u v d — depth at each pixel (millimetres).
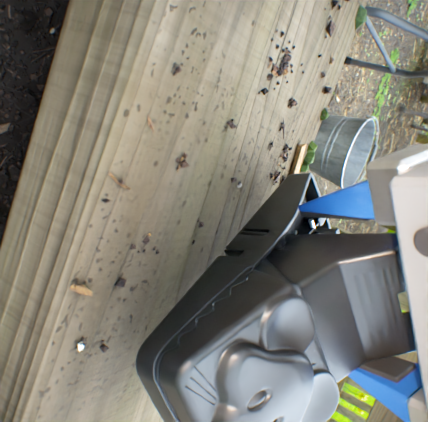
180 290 162
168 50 112
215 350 114
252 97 153
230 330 116
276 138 180
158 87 114
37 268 117
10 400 121
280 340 125
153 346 120
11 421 121
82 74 112
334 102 2076
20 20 153
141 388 165
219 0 121
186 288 165
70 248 113
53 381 122
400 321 140
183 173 136
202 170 144
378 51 2317
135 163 117
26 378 119
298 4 155
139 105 110
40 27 160
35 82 167
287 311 123
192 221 151
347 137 1674
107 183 112
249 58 143
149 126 115
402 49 2662
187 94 124
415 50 2913
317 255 136
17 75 161
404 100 3156
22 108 167
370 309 139
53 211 115
